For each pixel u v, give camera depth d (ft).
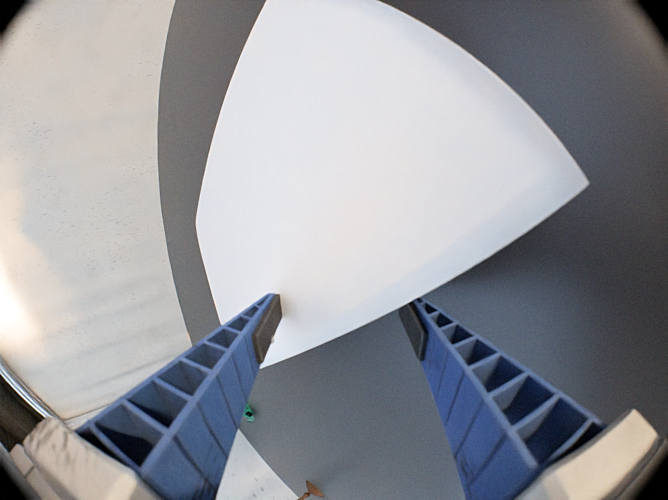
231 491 2.044
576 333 0.211
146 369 2.685
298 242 0.284
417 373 0.423
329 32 0.192
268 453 1.952
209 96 0.762
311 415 0.818
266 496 2.092
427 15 0.234
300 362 0.737
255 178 0.350
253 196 0.362
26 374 1.115
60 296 1.478
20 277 1.035
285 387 0.901
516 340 0.279
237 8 0.524
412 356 0.423
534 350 0.260
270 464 2.275
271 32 0.272
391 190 0.177
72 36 0.630
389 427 0.521
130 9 0.865
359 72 0.177
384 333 0.459
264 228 0.345
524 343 0.270
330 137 0.218
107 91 1.185
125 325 2.222
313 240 0.261
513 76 0.199
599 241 0.177
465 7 0.194
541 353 0.252
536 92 0.187
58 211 1.264
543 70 0.168
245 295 0.444
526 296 0.261
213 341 0.209
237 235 0.435
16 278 0.993
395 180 0.173
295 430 1.022
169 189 1.573
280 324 0.349
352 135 0.197
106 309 1.972
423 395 0.423
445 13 0.217
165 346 2.801
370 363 0.508
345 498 0.959
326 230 0.243
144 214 1.974
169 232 1.938
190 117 0.956
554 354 0.236
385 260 0.192
